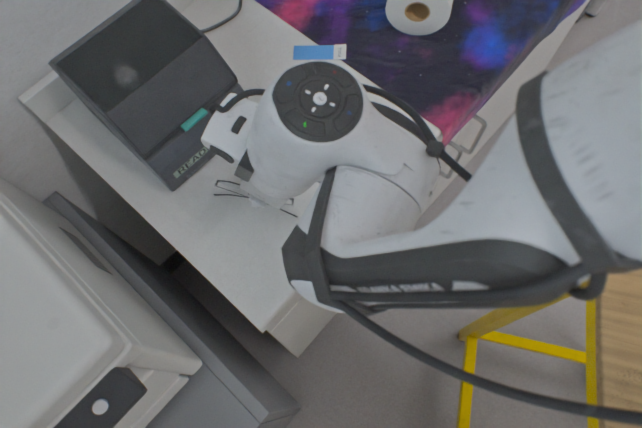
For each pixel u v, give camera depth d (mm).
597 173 204
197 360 787
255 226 731
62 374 481
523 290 234
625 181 197
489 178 249
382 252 313
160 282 1106
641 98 189
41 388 477
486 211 244
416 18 814
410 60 826
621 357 622
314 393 1455
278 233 724
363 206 385
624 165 195
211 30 884
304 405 1445
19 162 876
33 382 480
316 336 1518
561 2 854
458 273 259
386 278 308
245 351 1423
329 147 358
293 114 352
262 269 704
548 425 1383
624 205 202
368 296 318
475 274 252
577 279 222
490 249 241
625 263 216
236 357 1079
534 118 228
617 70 201
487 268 244
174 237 733
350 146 367
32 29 743
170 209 752
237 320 1555
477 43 829
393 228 390
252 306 684
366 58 835
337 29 863
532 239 231
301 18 879
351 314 346
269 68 842
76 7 772
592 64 216
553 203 218
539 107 230
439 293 272
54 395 477
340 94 359
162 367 660
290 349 1182
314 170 403
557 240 227
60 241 697
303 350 1392
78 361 485
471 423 1396
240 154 483
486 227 244
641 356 621
